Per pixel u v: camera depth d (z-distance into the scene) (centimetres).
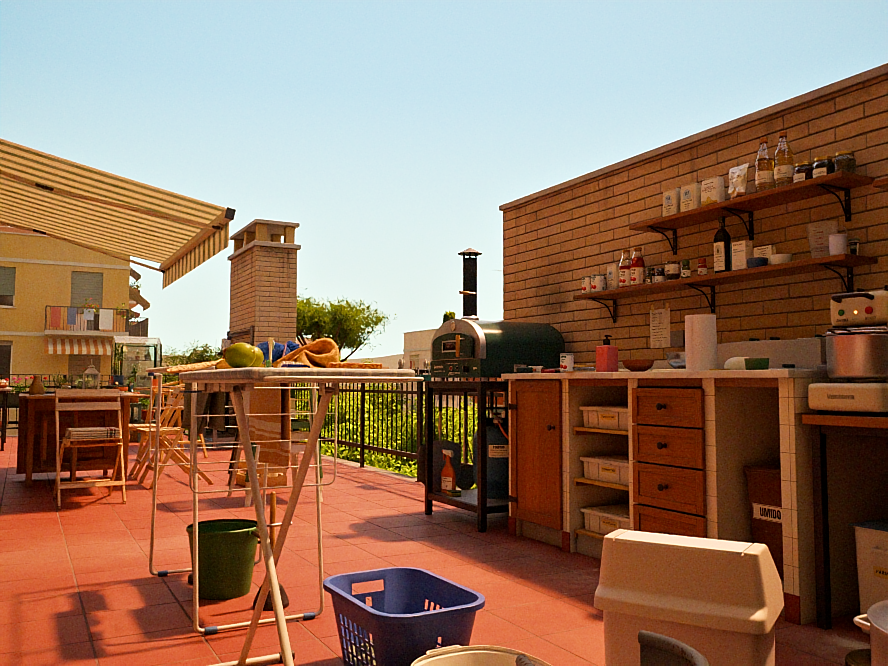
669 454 325.0
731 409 311.3
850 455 289.3
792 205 347.3
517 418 425.5
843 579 283.1
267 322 989.5
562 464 391.3
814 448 271.0
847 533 285.7
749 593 145.1
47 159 534.2
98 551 385.0
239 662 226.4
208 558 298.6
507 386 450.1
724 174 382.7
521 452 421.0
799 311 342.9
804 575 272.9
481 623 271.5
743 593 145.6
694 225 398.2
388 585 246.4
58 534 427.4
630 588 156.5
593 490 393.6
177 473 712.1
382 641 202.0
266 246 994.7
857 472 290.7
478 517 438.0
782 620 275.8
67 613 282.1
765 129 361.6
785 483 277.1
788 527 275.4
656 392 332.0
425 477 496.8
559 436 391.1
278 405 285.5
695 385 316.3
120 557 372.0
